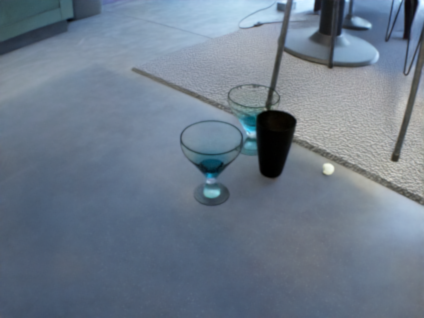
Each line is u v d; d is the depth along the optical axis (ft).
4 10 4.918
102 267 2.166
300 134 3.296
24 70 4.732
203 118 3.591
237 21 6.344
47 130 3.436
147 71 4.428
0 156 3.088
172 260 2.227
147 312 1.926
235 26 6.087
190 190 2.751
